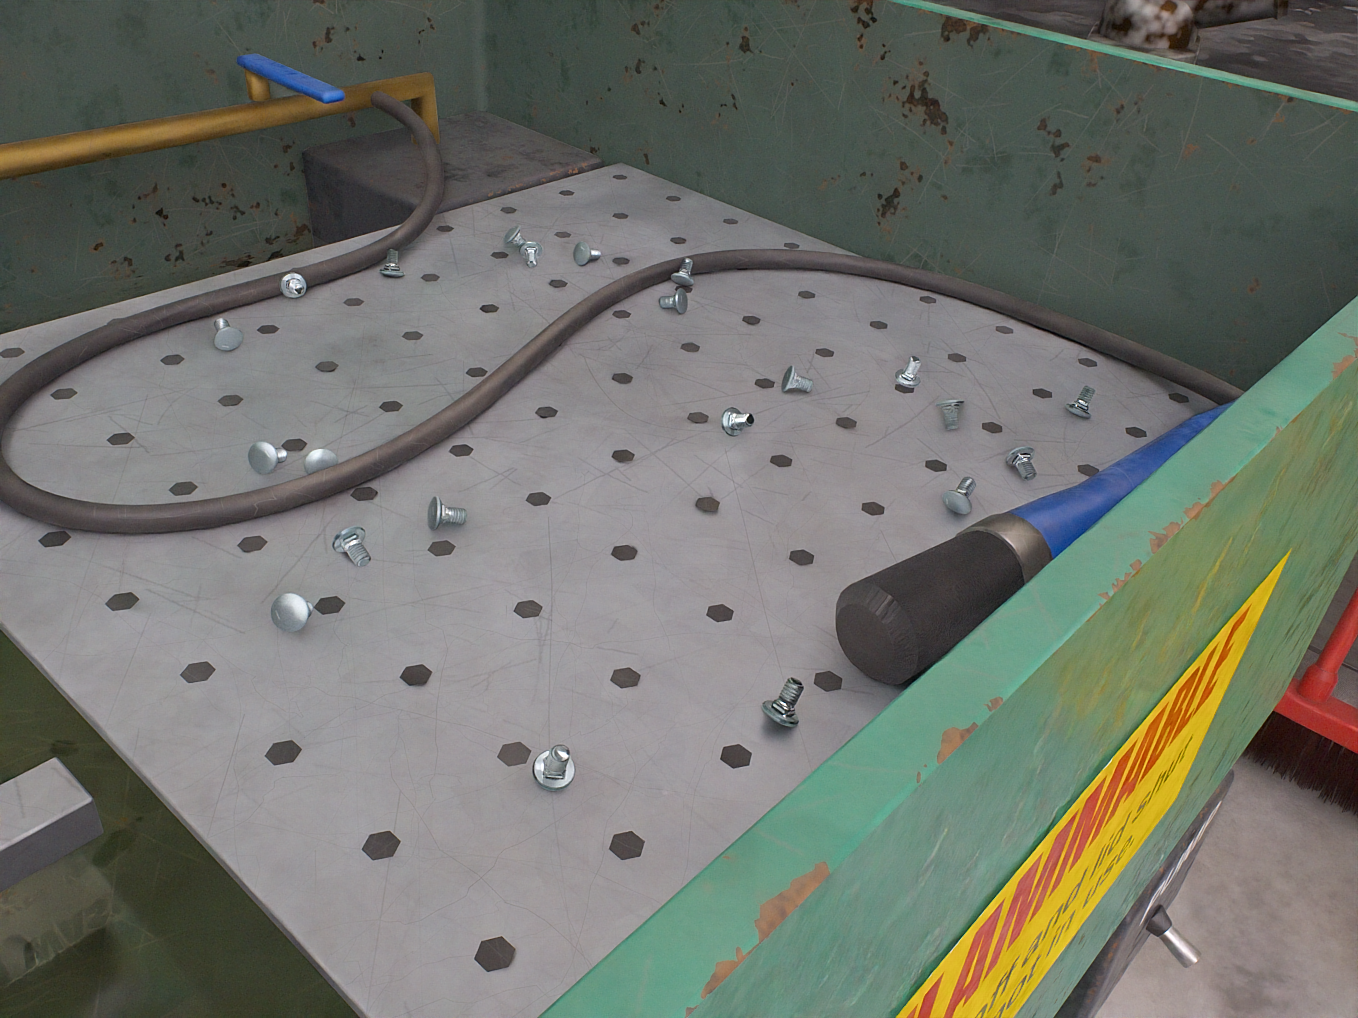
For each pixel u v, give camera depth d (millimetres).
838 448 482
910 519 443
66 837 323
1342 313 304
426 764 328
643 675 363
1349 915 1294
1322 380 272
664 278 597
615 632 379
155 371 492
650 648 374
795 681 346
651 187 713
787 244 655
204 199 697
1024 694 186
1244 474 244
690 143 704
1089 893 348
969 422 507
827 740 346
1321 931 1274
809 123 642
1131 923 482
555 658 367
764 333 563
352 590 386
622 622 383
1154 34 868
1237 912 1285
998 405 521
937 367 547
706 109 686
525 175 714
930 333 576
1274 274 512
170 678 348
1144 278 550
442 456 455
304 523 414
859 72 609
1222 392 513
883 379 533
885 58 595
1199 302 538
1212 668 335
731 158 688
